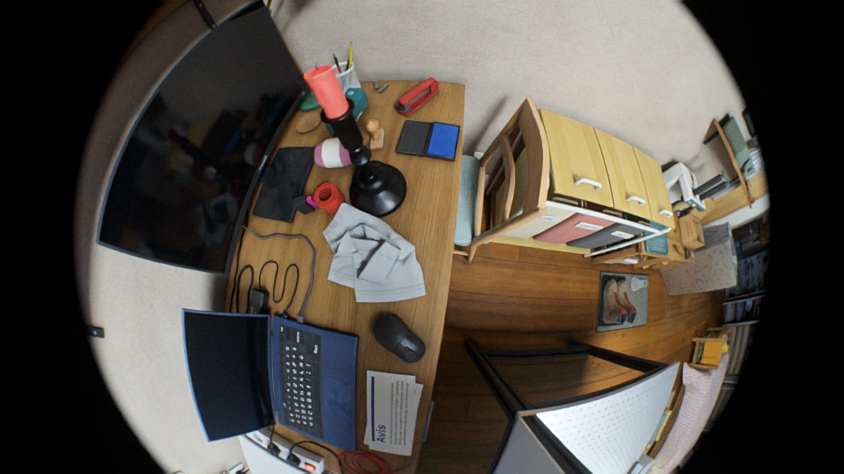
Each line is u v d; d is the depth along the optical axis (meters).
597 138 0.504
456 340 1.035
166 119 0.110
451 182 0.453
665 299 0.943
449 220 0.431
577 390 0.879
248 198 0.355
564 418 0.266
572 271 1.090
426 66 0.513
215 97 0.192
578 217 0.658
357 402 0.340
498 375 0.542
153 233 0.133
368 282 0.401
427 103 0.521
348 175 0.470
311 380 0.340
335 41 0.417
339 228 0.429
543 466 0.140
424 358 0.364
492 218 1.112
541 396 0.902
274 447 0.251
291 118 0.544
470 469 0.771
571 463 0.115
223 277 0.413
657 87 0.243
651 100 0.302
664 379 0.227
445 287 0.398
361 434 0.316
